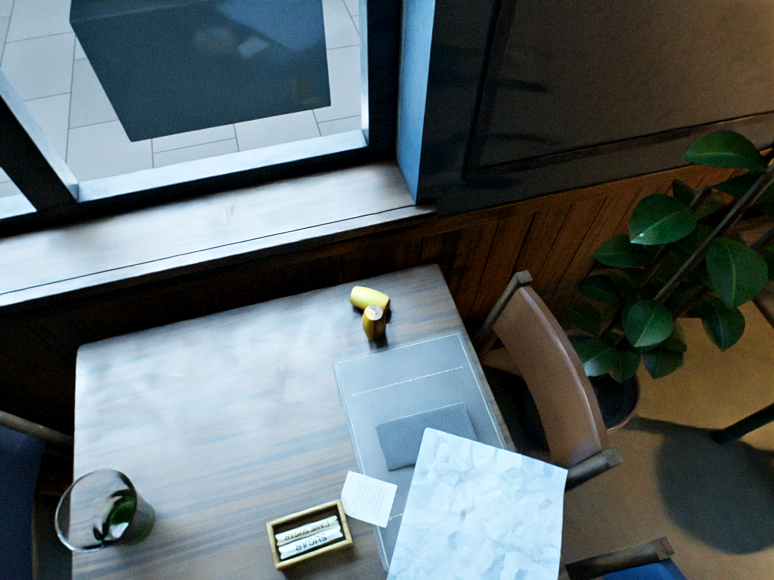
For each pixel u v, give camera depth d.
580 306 1.328
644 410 1.735
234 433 0.925
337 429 0.931
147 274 0.955
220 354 1.008
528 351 1.005
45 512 1.543
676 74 0.943
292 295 1.083
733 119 1.100
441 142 0.924
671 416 1.725
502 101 0.883
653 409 1.737
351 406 0.949
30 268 0.958
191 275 1.028
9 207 0.983
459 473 0.884
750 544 1.513
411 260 1.215
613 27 0.815
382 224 1.027
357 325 1.045
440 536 0.831
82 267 0.960
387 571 0.805
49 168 0.909
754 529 1.535
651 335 0.968
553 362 0.934
